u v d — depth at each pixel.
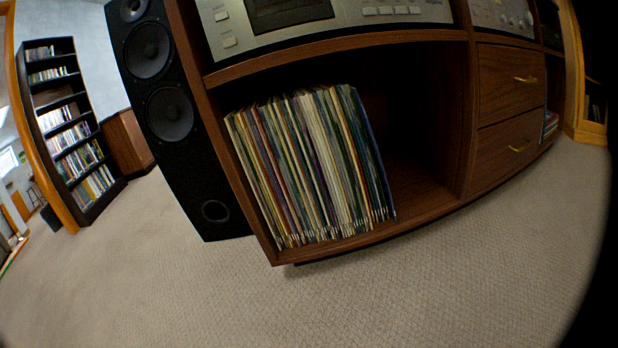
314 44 0.245
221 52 0.258
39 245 0.973
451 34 0.220
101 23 1.415
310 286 0.432
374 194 0.391
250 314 0.399
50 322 0.289
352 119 0.322
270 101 0.323
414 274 0.359
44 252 0.835
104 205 1.230
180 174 0.540
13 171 2.289
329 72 0.632
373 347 0.258
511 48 0.198
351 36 0.238
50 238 1.044
